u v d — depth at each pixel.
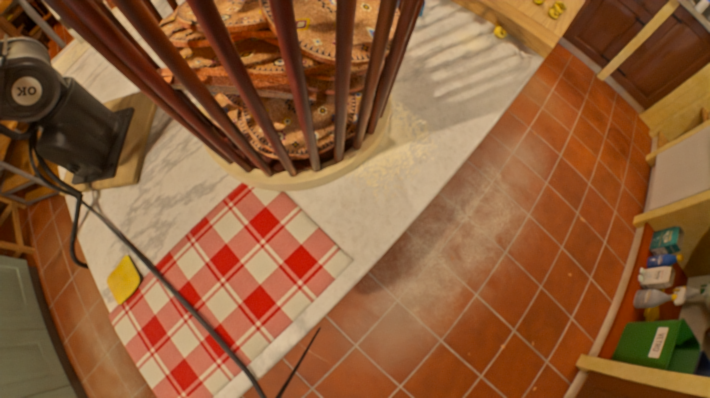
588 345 0.885
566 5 0.331
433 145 0.244
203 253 0.207
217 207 0.221
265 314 0.191
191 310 0.186
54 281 0.969
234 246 0.210
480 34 0.310
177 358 0.177
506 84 0.276
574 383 0.820
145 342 0.178
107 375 0.835
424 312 0.973
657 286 0.780
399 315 0.971
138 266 0.203
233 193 0.226
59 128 0.165
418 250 1.058
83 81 0.296
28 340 0.659
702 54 0.717
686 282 0.850
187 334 0.184
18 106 0.117
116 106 0.260
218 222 0.216
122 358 0.872
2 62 0.087
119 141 0.235
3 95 0.102
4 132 0.113
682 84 0.943
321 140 0.197
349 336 0.944
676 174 0.886
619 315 0.833
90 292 0.966
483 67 0.285
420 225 1.094
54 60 0.333
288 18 0.071
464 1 0.323
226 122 0.125
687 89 0.927
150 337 0.181
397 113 0.257
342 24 0.084
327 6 0.136
